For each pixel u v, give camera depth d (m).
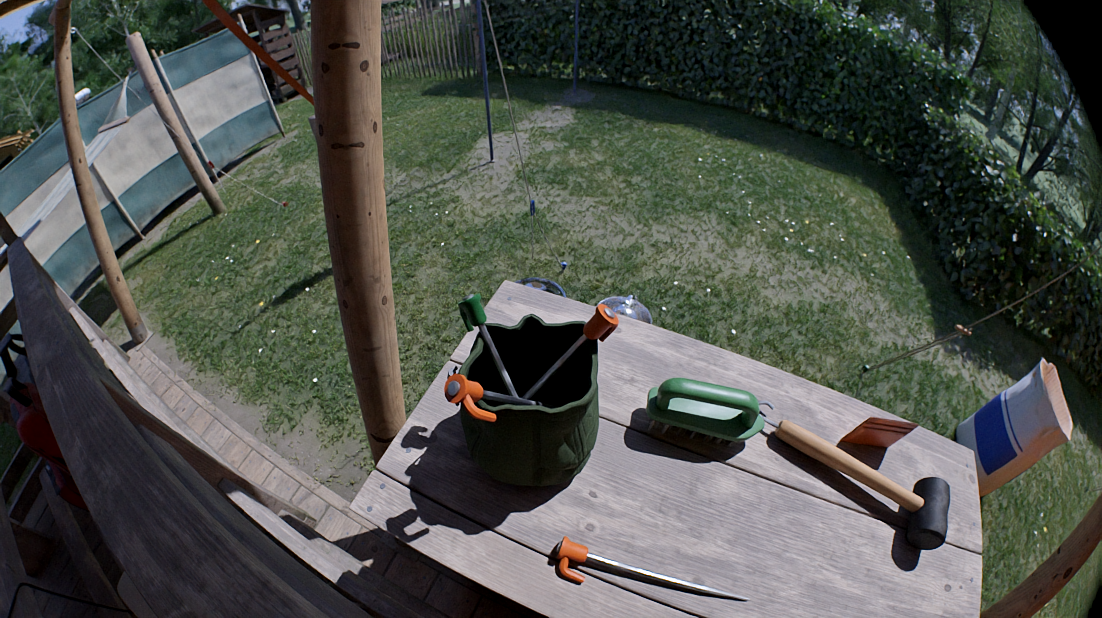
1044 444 0.587
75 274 2.078
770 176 2.352
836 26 2.013
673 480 0.442
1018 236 1.052
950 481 0.375
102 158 1.953
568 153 2.584
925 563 0.321
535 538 0.415
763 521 0.399
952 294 1.611
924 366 1.325
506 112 3.175
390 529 0.429
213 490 0.548
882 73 2.057
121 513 0.253
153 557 0.232
